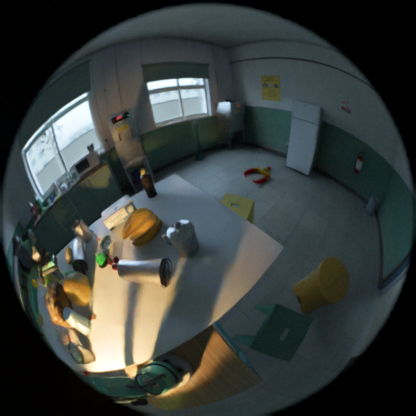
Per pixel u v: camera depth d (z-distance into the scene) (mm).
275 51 920
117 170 2068
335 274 531
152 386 66
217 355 245
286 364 377
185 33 691
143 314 293
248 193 1842
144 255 451
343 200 1512
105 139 1569
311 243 1139
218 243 463
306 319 391
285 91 1657
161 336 246
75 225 467
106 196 1691
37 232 755
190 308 312
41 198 976
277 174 2174
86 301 267
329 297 445
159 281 313
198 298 333
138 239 468
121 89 1212
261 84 1922
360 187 1366
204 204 619
